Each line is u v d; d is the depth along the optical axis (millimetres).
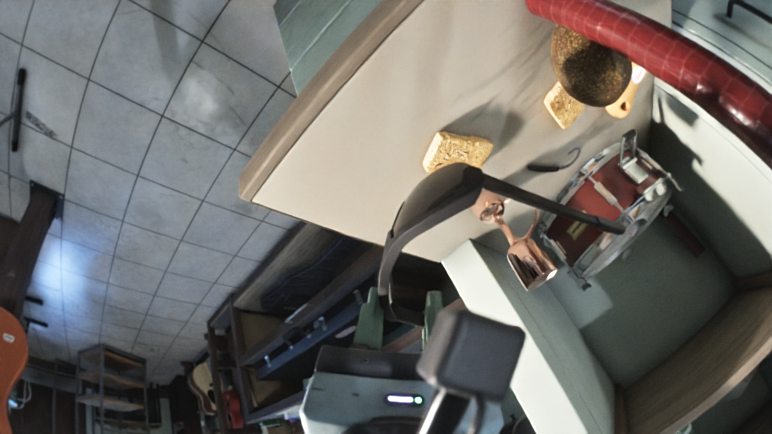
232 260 1478
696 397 212
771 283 231
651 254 584
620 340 561
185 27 717
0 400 214
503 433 397
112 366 1774
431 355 79
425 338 204
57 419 1345
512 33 221
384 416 108
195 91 863
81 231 975
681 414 208
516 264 303
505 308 371
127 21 618
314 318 1194
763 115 65
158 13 651
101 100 721
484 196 357
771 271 232
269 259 1480
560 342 416
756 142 72
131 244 1147
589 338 620
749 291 309
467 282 424
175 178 1039
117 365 1784
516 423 411
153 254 1241
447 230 395
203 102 900
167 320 1657
